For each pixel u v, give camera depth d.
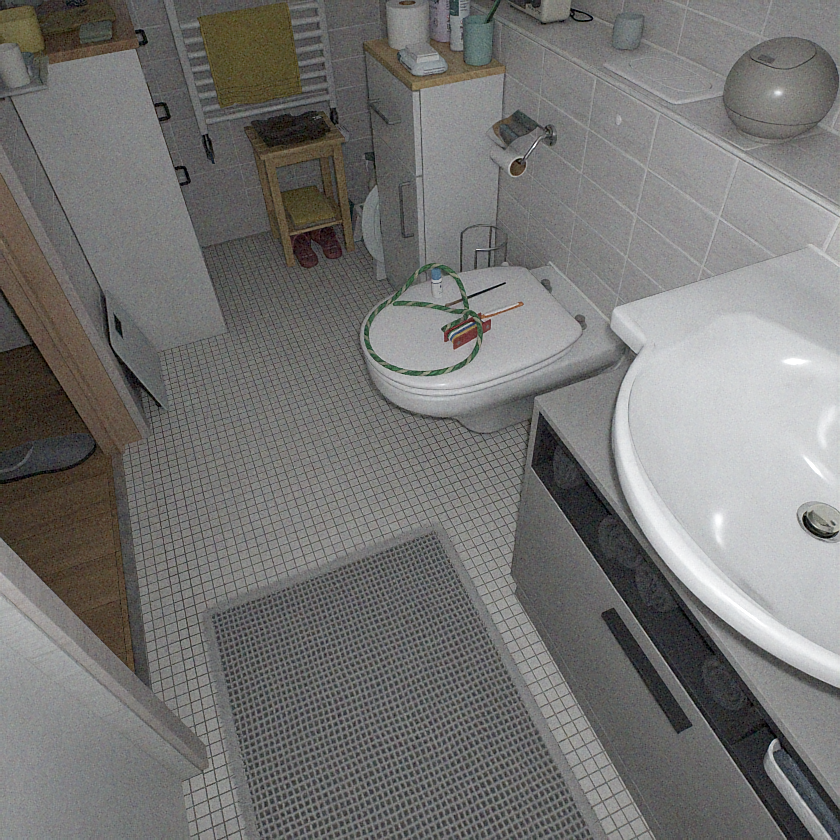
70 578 1.540
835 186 0.901
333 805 1.183
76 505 1.691
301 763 1.239
